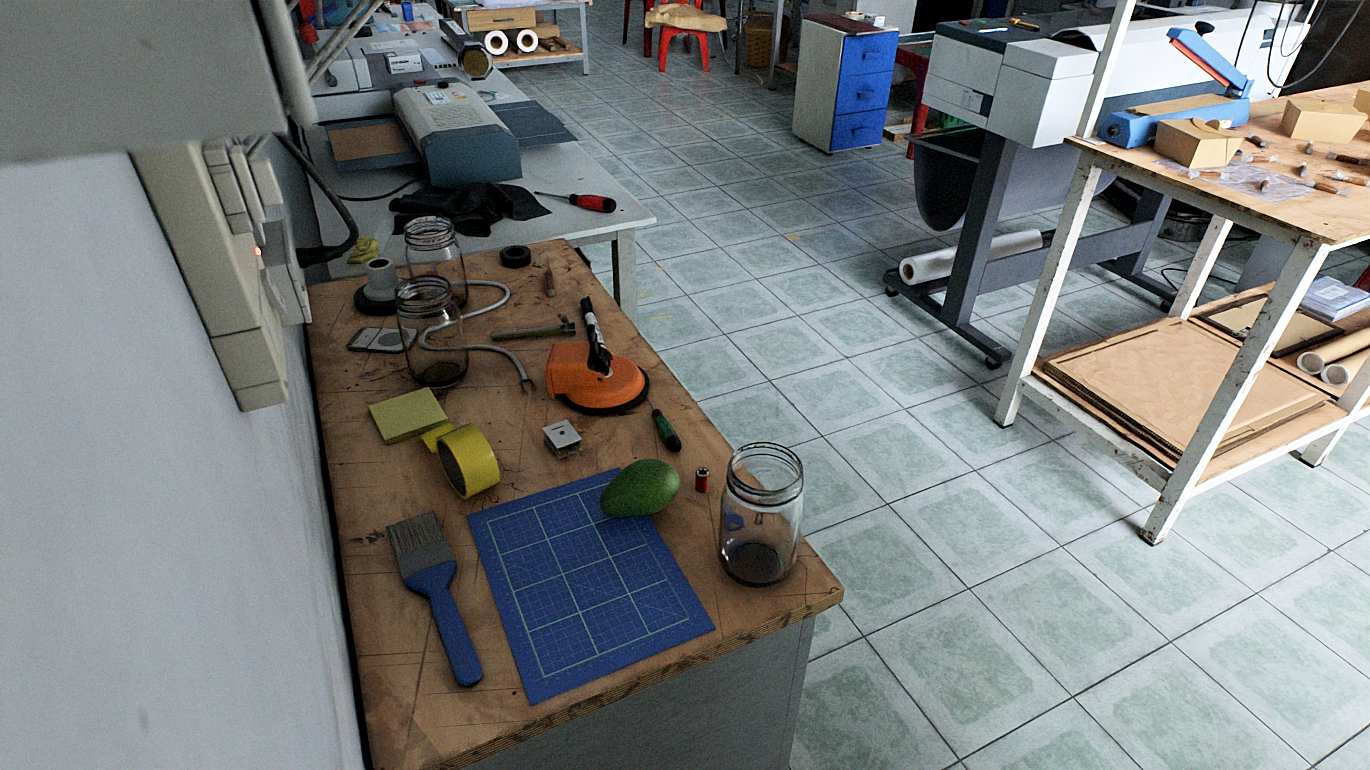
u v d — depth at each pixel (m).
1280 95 2.874
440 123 1.576
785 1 7.669
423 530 0.771
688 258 3.071
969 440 2.178
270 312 0.537
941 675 1.570
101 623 0.219
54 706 0.183
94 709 0.201
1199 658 1.611
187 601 0.296
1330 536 1.898
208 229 0.431
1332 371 2.075
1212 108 1.756
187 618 0.291
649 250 3.124
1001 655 1.610
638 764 0.762
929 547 1.851
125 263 0.338
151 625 0.255
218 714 0.296
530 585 0.731
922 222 3.386
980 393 2.361
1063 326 2.689
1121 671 1.584
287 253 0.781
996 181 2.232
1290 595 1.749
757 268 3.010
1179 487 1.751
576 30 6.448
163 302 0.384
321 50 0.931
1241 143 1.732
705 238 3.222
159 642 0.258
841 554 1.828
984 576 1.780
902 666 1.586
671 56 5.766
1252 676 1.578
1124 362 2.097
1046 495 2.001
